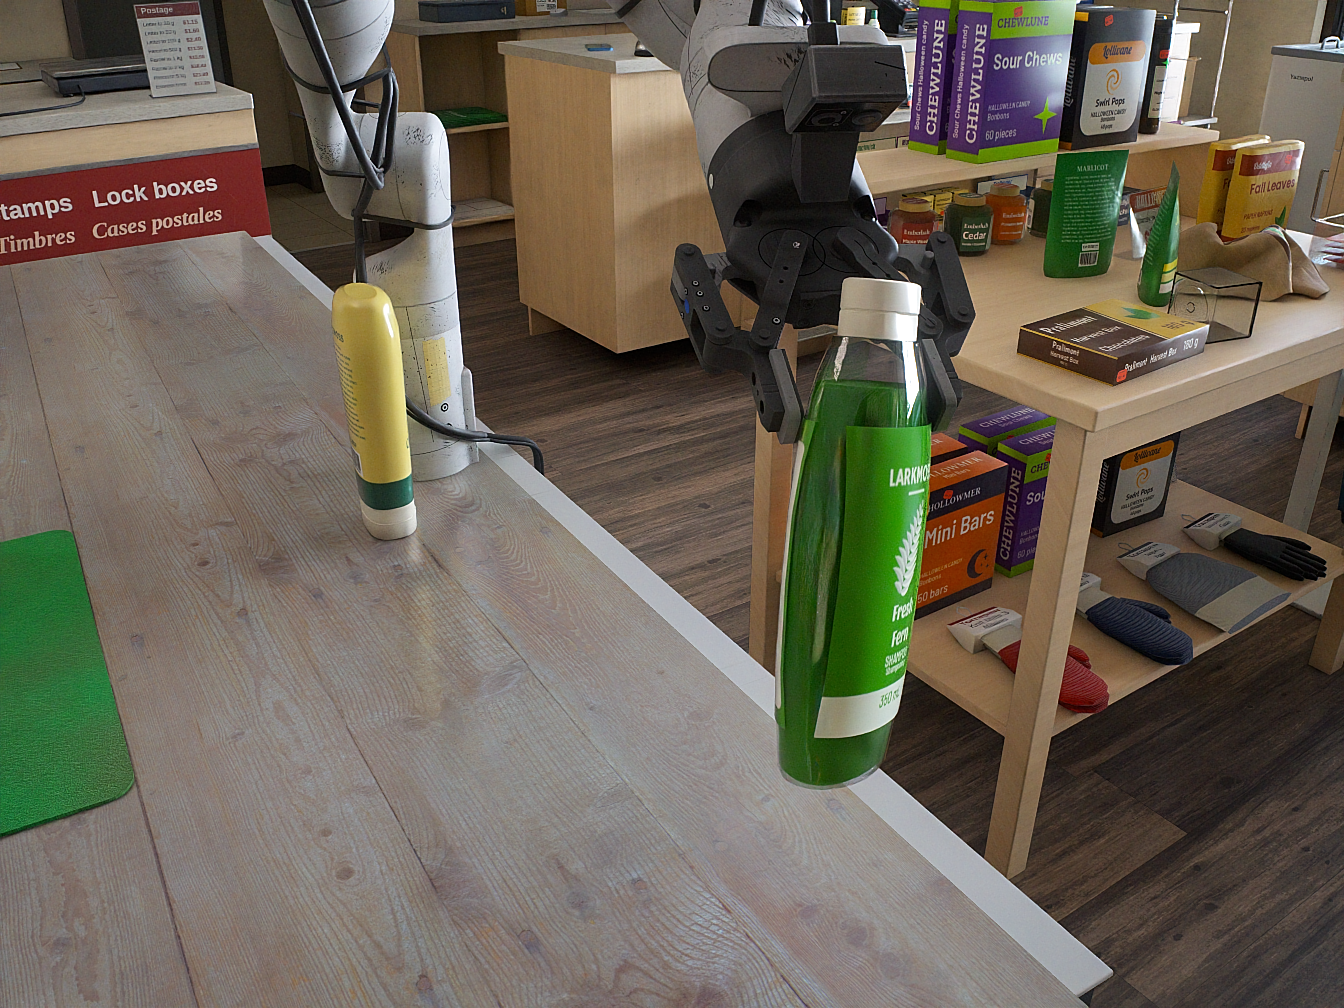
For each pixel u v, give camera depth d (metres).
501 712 0.773
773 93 0.543
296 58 0.830
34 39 3.973
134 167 2.446
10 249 2.369
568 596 0.904
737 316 3.575
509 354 3.671
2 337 1.489
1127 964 1.514
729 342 0.502
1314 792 1.808
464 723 0.762
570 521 1.022
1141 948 1.538
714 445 3.031
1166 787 1.828
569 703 0.781
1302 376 1.603
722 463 2.932
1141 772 1.861
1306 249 1.893
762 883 0.634
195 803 0.692
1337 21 4.602
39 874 0.638
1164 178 2.114
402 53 4.513
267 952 0.591
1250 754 1.896
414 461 1.080
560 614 0.881
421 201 0.971
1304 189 4.160
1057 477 1.381
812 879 0.636
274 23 0.810
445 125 4.604
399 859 0.651
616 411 3.243
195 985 0.571
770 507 1.913
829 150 0.509
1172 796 1.808
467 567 0.945
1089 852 1.702
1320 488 2.782
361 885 0.633
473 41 4.861
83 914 0.612
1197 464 2.909
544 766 0.723
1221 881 1.643
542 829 0.673
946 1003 0.560
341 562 0.954
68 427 1.215
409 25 4.403
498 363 3.598
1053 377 1.359
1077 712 1.613
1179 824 1.751
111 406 1.267
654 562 2.488
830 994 0.566
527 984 0.573
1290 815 1.762
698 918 0.612
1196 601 1.835
